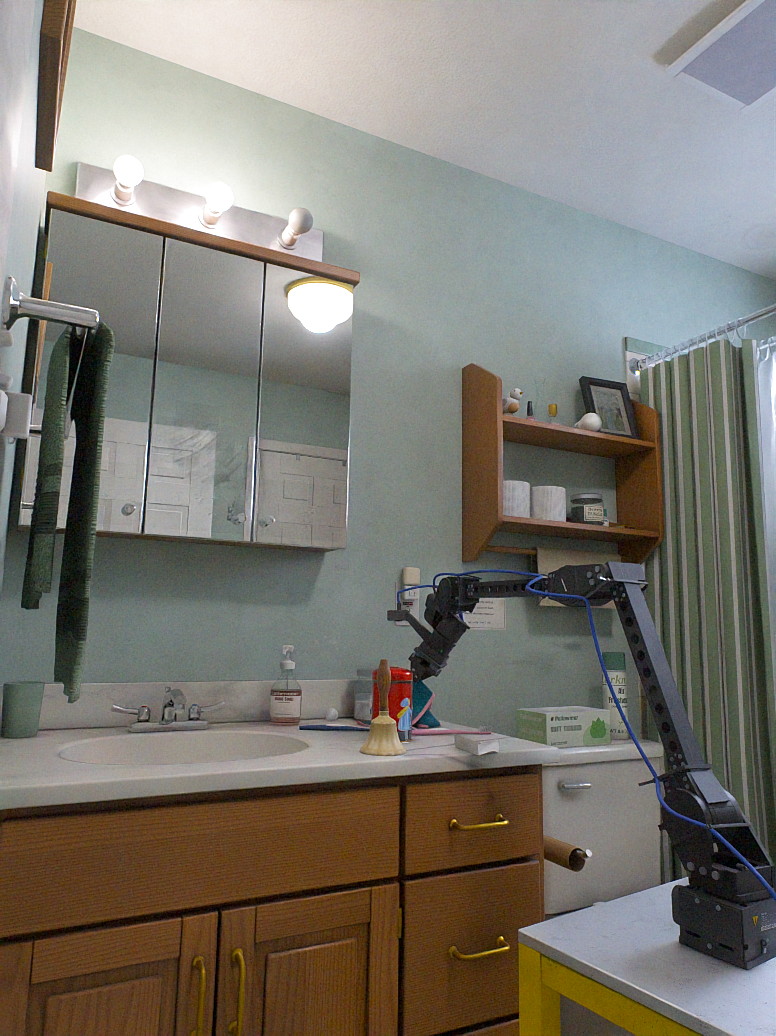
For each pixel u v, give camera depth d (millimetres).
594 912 1011
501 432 1867
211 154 1788
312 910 1091
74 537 861
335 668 1748
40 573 652
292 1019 1057
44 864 941
